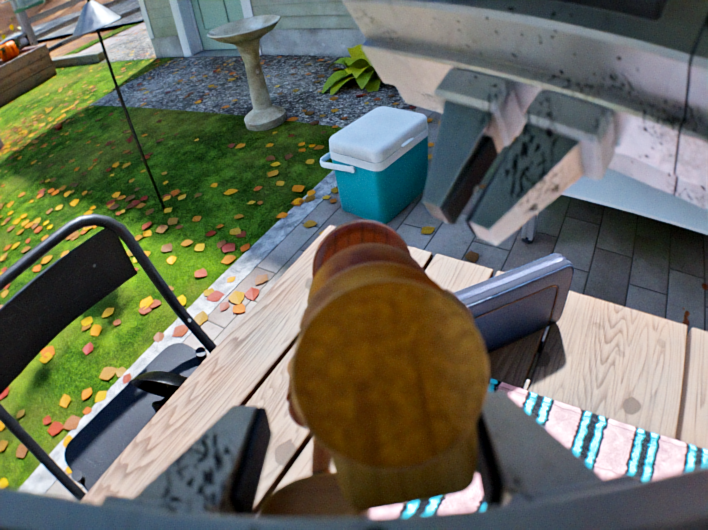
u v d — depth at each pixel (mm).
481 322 449
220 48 4515
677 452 369
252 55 2527
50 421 1348
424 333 76
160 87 3874
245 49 2487
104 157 2891
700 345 455
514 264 1646
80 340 1631
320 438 70
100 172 2720
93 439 784
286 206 2108
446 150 130
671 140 101
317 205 2075
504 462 75
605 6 94
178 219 2156
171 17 4335
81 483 715
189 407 495
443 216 130
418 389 72
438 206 126
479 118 128
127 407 836
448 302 79
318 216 2014
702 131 92
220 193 2278
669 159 107
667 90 93
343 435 70
